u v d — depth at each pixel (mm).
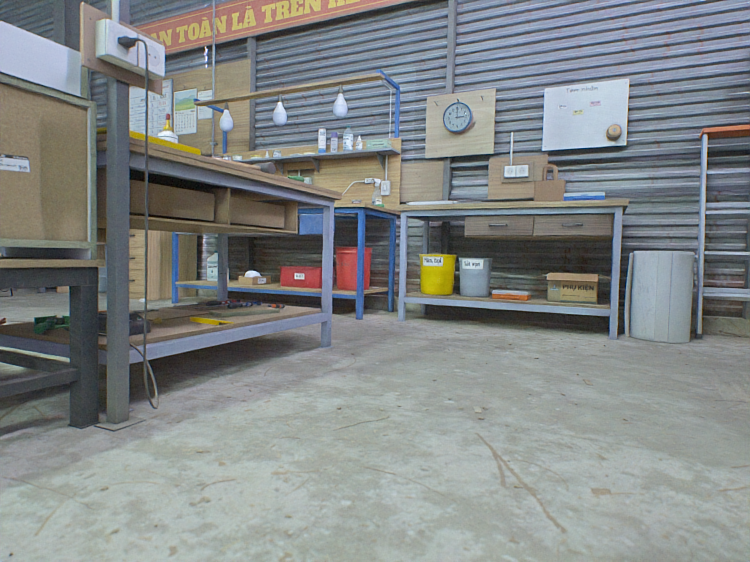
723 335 3222
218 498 945
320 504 931
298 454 1161
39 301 4356
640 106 3457
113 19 1228
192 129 5177
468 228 3369
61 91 1213
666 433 1362
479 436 1306
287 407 1514
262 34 4865
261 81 4916
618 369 2154
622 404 1628
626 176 3509
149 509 899
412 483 1026
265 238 4950
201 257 5304
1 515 867
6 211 1123
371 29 4346
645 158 3473
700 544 828
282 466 1090
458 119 3851
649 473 1101
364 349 2478
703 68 3308
